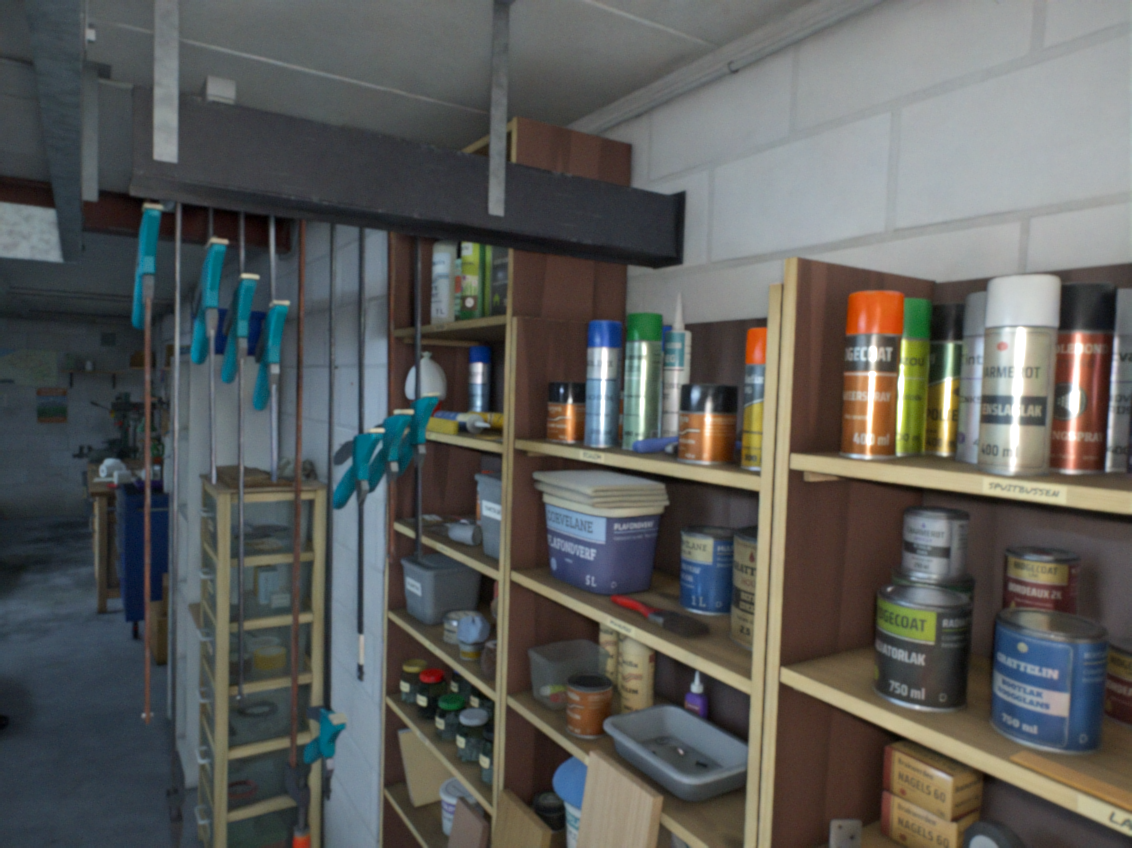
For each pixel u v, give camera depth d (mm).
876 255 1190
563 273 1631
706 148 1514
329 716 1257
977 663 1003
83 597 5983
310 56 1584
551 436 1521
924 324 972
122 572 5178
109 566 5637
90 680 4376
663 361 1516
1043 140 985
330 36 1489
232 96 1724
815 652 1004
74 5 521
